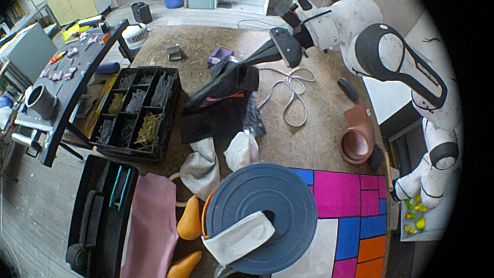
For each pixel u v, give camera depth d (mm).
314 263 408
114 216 379
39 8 1618
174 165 539
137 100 518
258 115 605
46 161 499
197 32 816
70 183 1217
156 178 517
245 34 813
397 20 1091
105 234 357
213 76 651
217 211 268
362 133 450
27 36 993
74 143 922
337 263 399
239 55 740
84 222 301
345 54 287
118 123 493
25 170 1223
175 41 784
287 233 251
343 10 226
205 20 2130
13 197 1075
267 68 706
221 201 274
